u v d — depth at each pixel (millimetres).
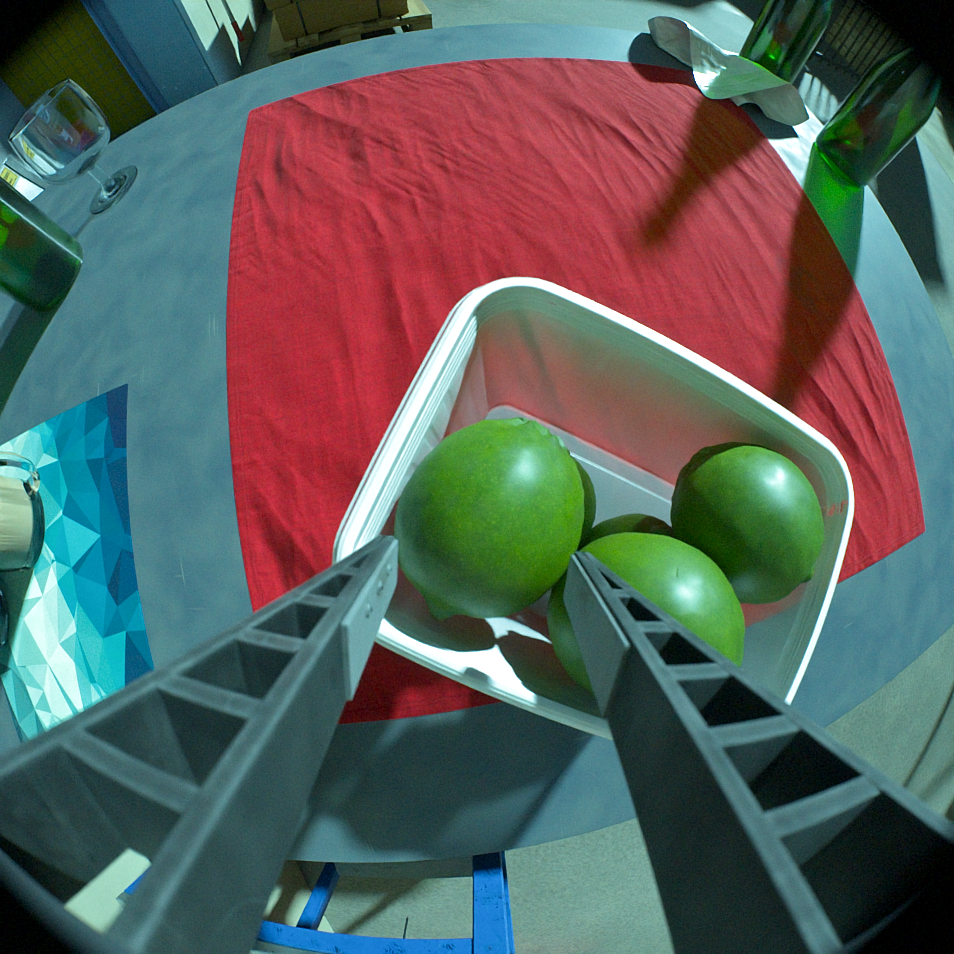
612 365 157
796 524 114
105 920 226
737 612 103
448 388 145
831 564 125
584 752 209
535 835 201
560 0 1402
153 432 242
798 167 276
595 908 797
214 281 259
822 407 236
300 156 275
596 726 117
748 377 240
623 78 291
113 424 242
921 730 811
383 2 1084
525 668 134
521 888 822
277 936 195
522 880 828
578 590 89
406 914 807
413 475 130
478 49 300
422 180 266
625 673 58
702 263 253
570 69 292
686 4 1475
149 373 249
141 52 784
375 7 1103
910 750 801
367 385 242
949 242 1163
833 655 211
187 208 273
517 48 300
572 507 119
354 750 212
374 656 220
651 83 290
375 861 198
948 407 236
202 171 280
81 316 261
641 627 63
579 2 1402
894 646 208
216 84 1144
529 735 212
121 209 280
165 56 869
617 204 261
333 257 257
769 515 118
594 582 81
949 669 841
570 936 776
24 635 218
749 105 292
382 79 291
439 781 208
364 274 254
